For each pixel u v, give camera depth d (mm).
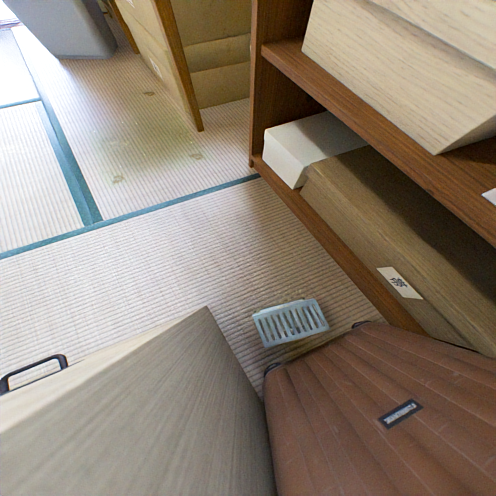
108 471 96
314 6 238
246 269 490
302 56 283
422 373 210
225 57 582
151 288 468
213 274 484
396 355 256
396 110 221
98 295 459
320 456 168
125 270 483
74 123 675
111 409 115
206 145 648
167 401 159
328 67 264
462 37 150
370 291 418
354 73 239
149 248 506
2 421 92
